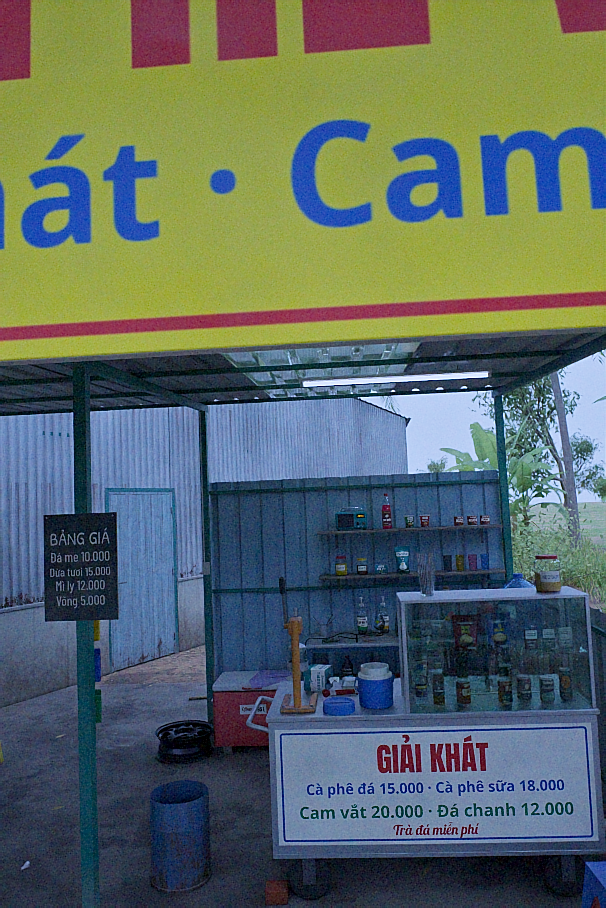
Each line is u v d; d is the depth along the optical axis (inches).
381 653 216.44
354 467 542.54
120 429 321.23
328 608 219.56
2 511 261.06
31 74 14.98
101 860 137.76
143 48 14.84
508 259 13.92
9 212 14.74
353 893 122.42
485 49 14.32
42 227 14.66
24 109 14.92
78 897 124.46
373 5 14.57
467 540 217.51
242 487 223.76
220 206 14.43
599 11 14.22
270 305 14.18
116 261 14.48
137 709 244.58
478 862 131.10
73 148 14.76
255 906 119.61
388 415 614.92
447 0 14.47
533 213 13.96
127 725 226.38
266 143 14.47
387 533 219.39
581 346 137.17
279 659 218.43
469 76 14.29
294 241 14.26
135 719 232.70
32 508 273.12
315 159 14.37
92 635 118.93
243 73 14.64
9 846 144.97
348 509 221.63
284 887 121.06
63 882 129.81
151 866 134.71
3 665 254.91
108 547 117.91
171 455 350.18
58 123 14.83
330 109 14.44
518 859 131.48
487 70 14.28
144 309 14.35
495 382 216.61
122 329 14.35
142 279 14.41
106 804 164.73
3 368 141.23
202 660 321.71
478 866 129.65
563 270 13.83
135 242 14.49
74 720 234.10
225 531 222.95
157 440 342.98
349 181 14.28
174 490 349.21
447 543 217.85
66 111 14.84
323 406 504.52
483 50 14.32
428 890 122.31
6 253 14.67
